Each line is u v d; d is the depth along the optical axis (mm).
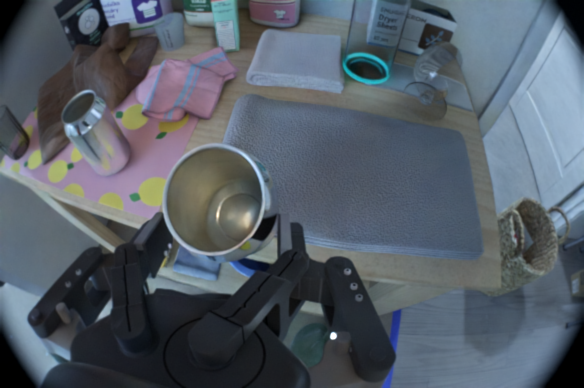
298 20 532
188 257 954
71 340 71
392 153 356
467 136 407
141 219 324
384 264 307
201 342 69
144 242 128
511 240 813
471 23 481
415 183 336
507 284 876
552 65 1099
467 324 963
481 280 293
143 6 463
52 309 74
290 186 329
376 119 381
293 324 987
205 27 537
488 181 366
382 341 78
